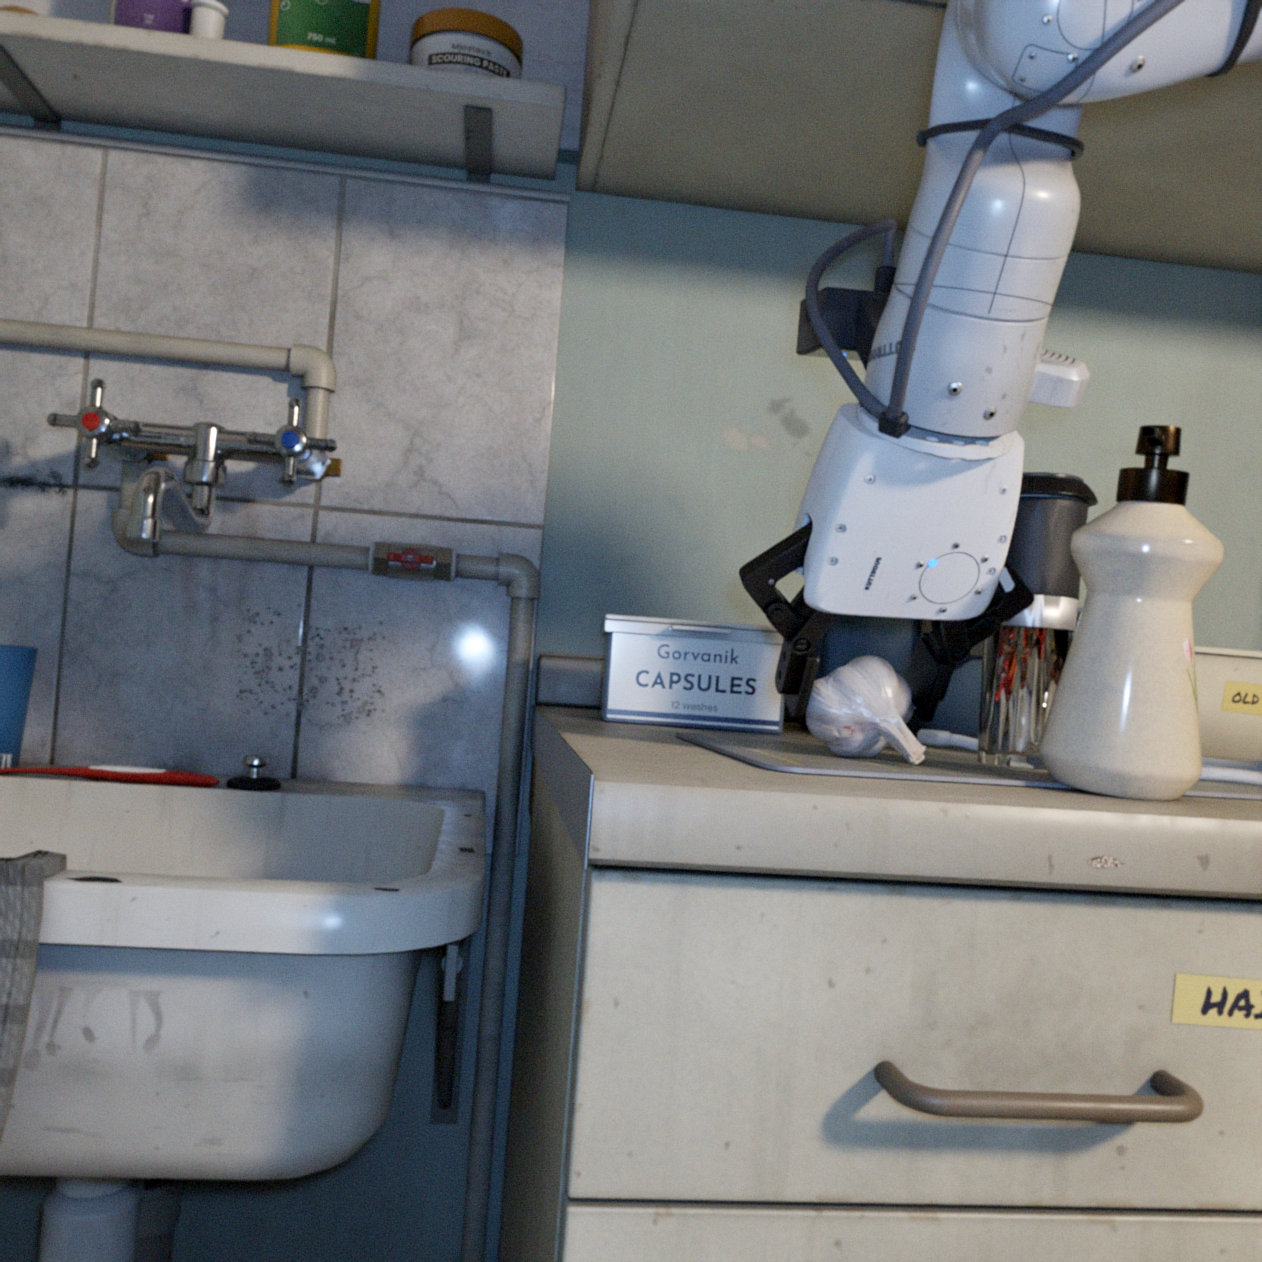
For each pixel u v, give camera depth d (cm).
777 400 109.3
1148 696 52.7
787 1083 49.2
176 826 90.5
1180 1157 51.3
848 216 108.4
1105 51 41.2
